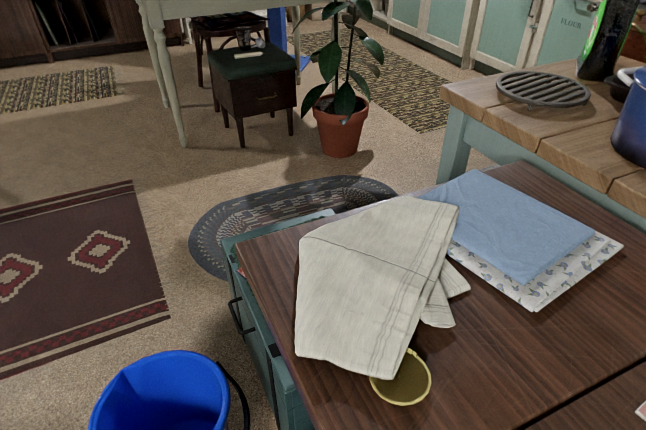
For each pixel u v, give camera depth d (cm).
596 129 69.3
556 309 41.8
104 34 355.2
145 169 208.6
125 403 94.8
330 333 37.7
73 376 122.0
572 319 40.9
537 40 256.4
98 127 244.1
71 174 205.4
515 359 37.5
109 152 221.7
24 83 296.0
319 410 34.0
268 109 217.5
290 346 38.7
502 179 60.0
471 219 50.3
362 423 33.2
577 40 235.0
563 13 238.1
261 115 255.5
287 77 212.8
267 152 221.0
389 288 40.5
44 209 182.9
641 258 47.4
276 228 118.5
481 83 84.9
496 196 53.7
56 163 213.4
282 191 192.6
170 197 190.2
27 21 307.0
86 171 207.4
